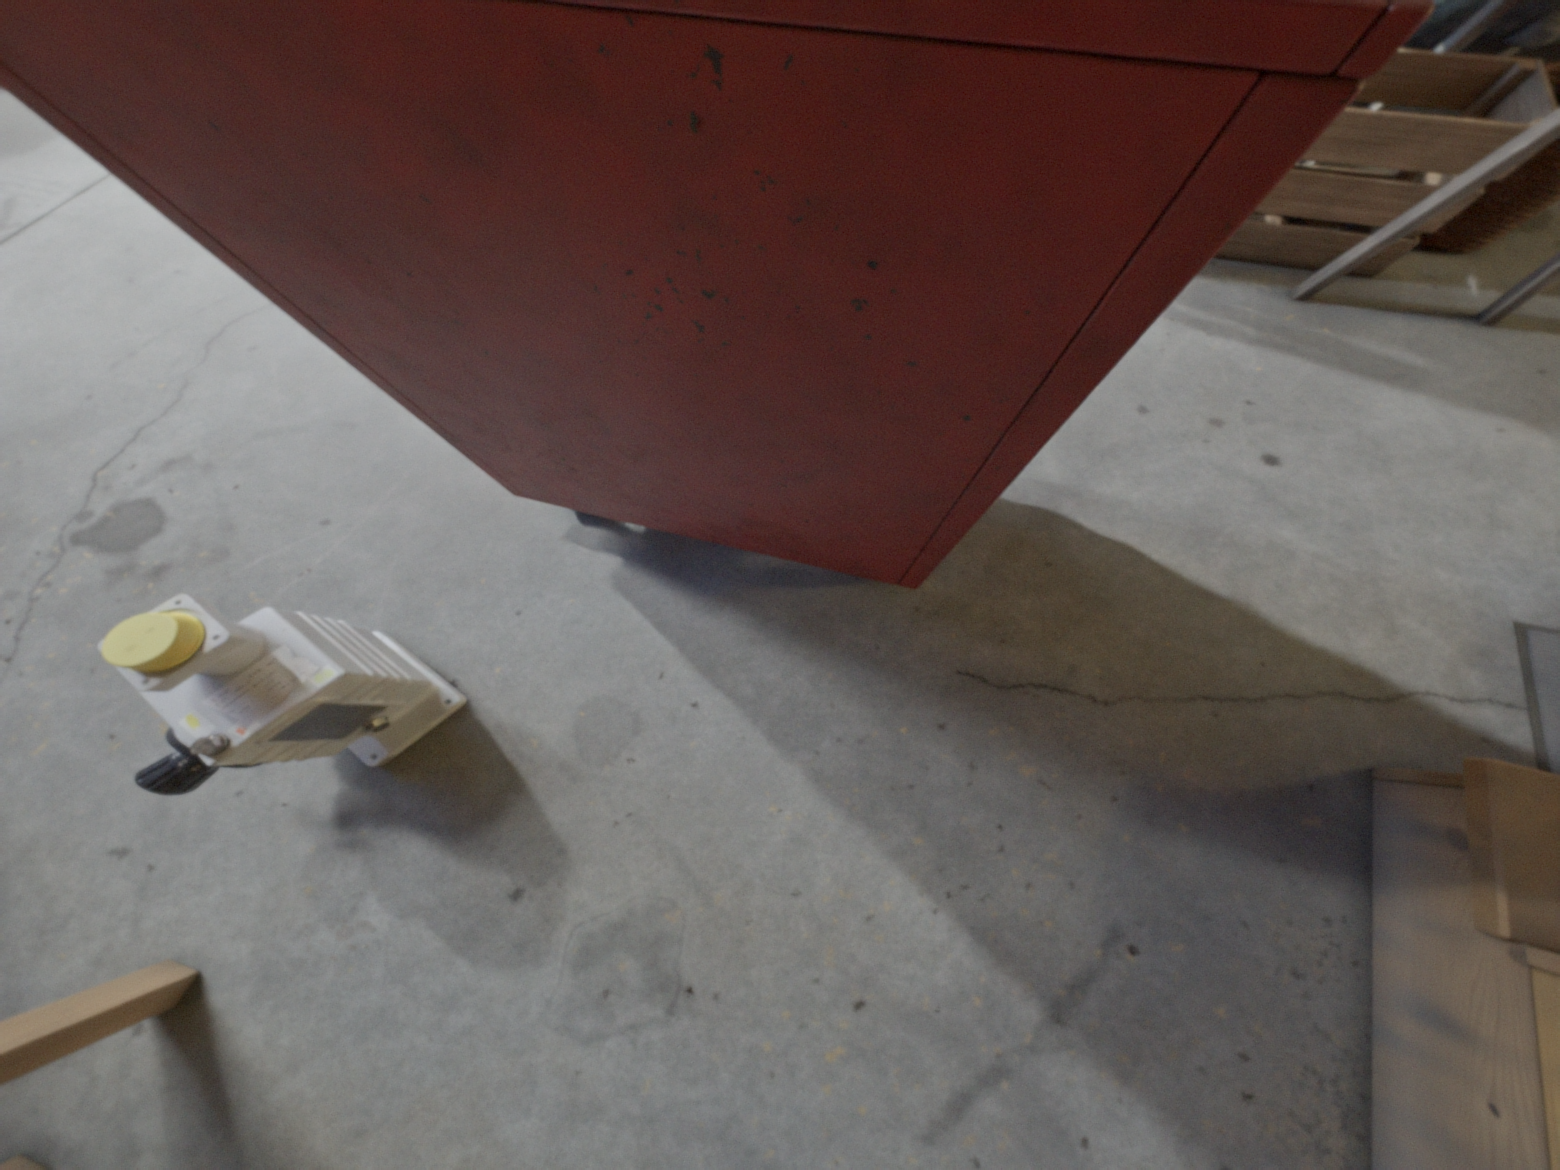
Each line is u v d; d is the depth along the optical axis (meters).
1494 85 1.118
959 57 0.198
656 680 0.938
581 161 0.280
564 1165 0.679
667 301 0.365
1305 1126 0.676
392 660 0.840
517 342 0.463
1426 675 0.907
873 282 0.305
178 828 0.857
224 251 0.448
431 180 0.318
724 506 0.717
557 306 0.401
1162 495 1.069
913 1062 0.712
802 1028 0.730
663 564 1.033
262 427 1.204
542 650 0.966
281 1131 0.699
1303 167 1.339
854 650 0.951
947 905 0.786
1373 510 1.043
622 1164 0.678
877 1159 0.673
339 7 0.238
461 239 0.359
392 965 0.772
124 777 0.892
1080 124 0.208
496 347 0.481
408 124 0.286
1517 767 0.689
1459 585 0.973
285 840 0.845
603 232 0.322
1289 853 0.802
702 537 0.885
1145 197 0.226
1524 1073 0.573
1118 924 0.771
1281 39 0.172
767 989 0.749
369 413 1.213
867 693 0.919
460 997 0.754
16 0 0.277
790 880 0.804
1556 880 0.636
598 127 0.260
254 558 1.062
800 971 0.757
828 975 0.754
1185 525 1.039
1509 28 1.214
